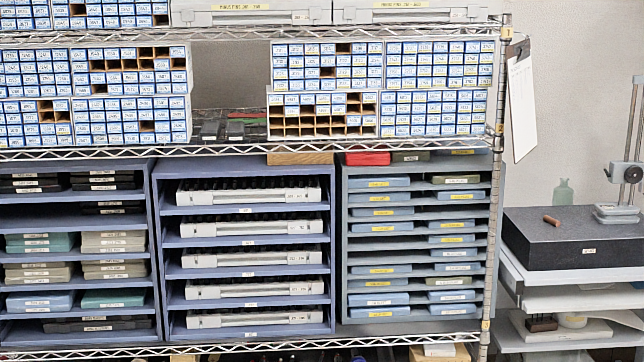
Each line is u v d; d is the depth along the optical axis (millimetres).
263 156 2212
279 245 2235
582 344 2492
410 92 2028
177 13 1920
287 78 2003
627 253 2277
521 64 2026
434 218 2226
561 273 2258
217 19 1949
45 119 2023
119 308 2204
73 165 2042
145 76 1972
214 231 2172
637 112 2741
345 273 2260
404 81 2028
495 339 2540
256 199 2144
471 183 2223
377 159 2163
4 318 2166
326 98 2022
